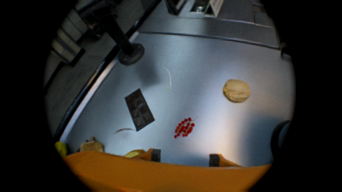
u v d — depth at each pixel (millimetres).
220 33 400
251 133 245
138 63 443
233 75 323
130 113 344
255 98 278
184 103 321
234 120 268
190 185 65
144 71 416
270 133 232
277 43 322
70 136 366
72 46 2037
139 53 443
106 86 430
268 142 225
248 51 347
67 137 368
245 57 340
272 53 321
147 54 455
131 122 334
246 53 345
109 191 56
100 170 72
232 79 302
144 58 448
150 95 361
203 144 262
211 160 120
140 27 550
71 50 2006
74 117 394
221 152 244
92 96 426
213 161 116
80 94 404
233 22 412
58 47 1783
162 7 598
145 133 309
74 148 339
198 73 355
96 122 365
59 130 355
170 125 302
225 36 387
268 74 296
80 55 2243
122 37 386
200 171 80
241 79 311
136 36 536
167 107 328
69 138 363
